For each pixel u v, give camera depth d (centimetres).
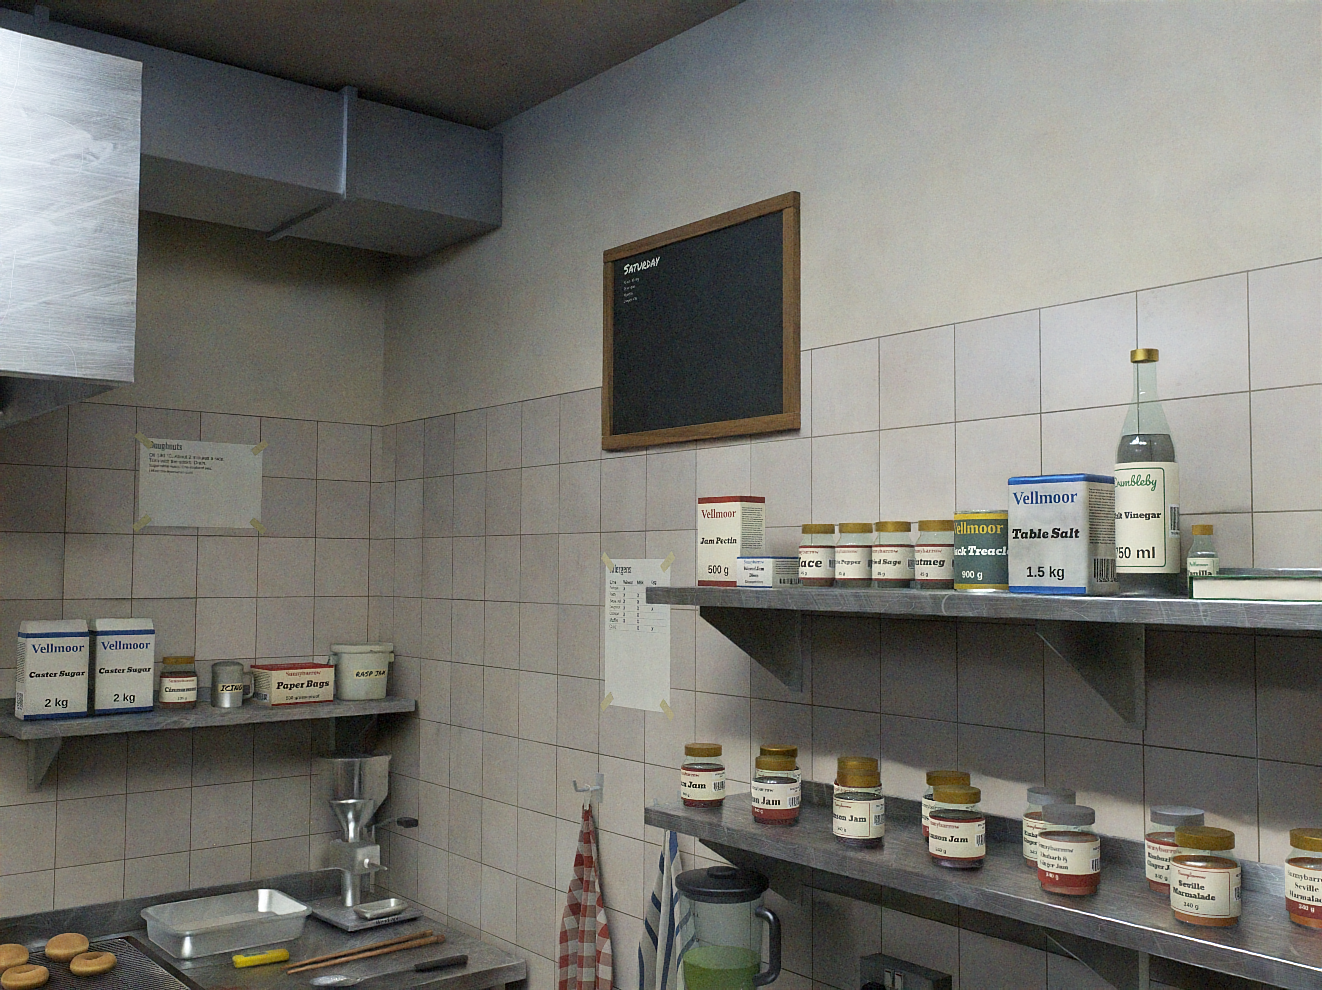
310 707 301.4
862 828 179.4
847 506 212.3
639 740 253.0
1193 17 168.0
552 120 285.7
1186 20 168.8
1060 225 182.5
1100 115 178.2
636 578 255.5
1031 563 160.8
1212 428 163.9
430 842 315.9
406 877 324.7
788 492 223.2
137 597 303.0
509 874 287.7
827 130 219.2
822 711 215.0
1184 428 166.8
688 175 247.8
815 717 216.2
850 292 213.6
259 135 263.8
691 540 243.0
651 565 251.9
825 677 214.7
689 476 244.2
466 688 305.3
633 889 252.7
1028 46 187.9
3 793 283.3
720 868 200.3
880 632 205.7
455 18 245.1
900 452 203.9
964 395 194.5
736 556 208.9
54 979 262.1
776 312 225.5
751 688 228.6
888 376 206.5
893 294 206.3
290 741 325.2
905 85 206.0
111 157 194.9
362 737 337.6
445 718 312.5
